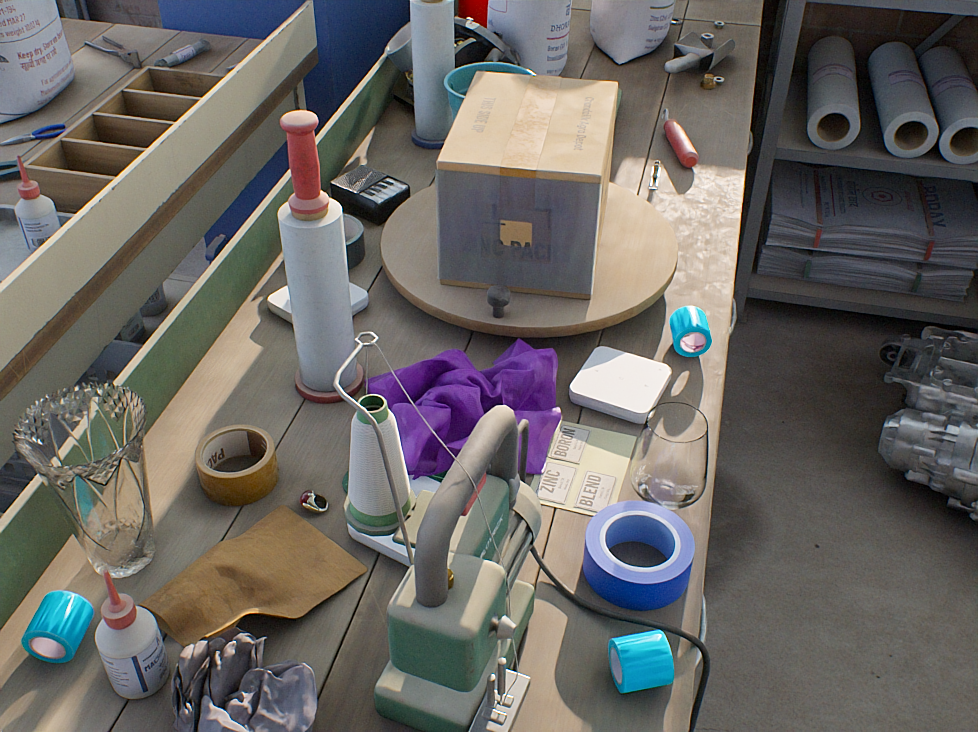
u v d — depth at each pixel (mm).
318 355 1316
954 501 2375
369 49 2638
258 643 1005
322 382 1344
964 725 1960
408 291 1480
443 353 1343
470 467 874
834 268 2867
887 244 2787
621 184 1822
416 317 1508
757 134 3114
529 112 1481
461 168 1366
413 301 1480
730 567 2253
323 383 1345
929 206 2873
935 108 2607
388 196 1700
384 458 831
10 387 1429
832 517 2370
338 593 1115
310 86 2449
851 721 1964
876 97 2700
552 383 1332
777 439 2573
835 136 2603
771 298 2884
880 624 2139
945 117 2532
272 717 963
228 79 1915
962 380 2360
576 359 1435
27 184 1562
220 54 2256
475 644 860
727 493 2426
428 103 1872
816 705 1990
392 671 987
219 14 2390
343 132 1830
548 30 2054
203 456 1220
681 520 1141
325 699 1014
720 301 1546
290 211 1226
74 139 1767
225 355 1435
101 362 2253
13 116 1977
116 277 1647
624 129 1991
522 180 1360
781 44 2445
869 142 2634
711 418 1341
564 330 1423
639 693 1022
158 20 3373
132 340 2512
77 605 1045
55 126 1962
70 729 987
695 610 1102
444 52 1818
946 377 2373
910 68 2697
